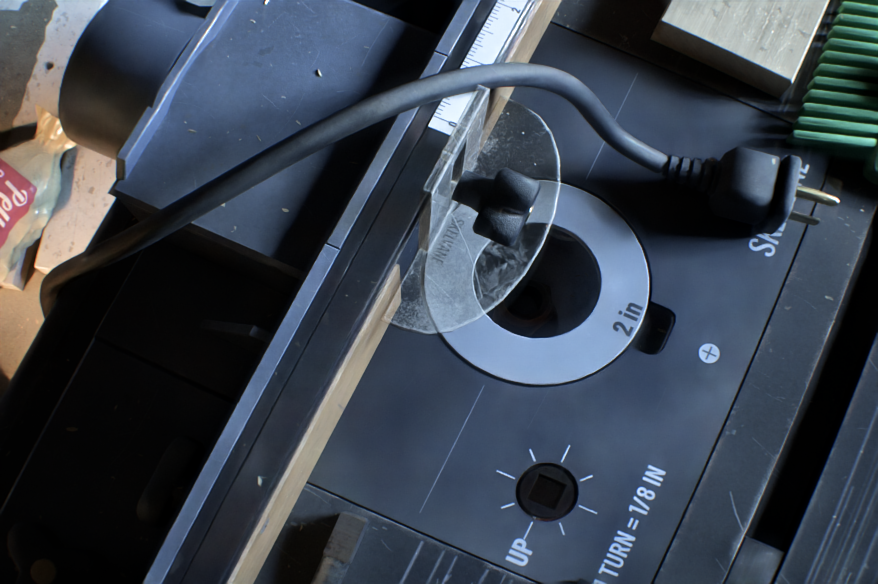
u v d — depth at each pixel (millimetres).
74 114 352
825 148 429
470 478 393
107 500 362
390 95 319
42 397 395
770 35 422
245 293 382
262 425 312
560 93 363
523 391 401
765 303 413
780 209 394
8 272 744
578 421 399
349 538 376
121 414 370
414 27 356
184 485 327
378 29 355
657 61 437
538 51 437
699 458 397
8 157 758
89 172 781
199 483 307
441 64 343
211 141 343
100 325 377
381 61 352
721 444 398
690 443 398
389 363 402
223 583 312
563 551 387
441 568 384
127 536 359
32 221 750
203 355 376
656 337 413
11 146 767
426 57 353
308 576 382
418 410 398
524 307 471
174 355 376
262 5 356
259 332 323
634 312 410
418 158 334
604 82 434
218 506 306
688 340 408
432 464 393
